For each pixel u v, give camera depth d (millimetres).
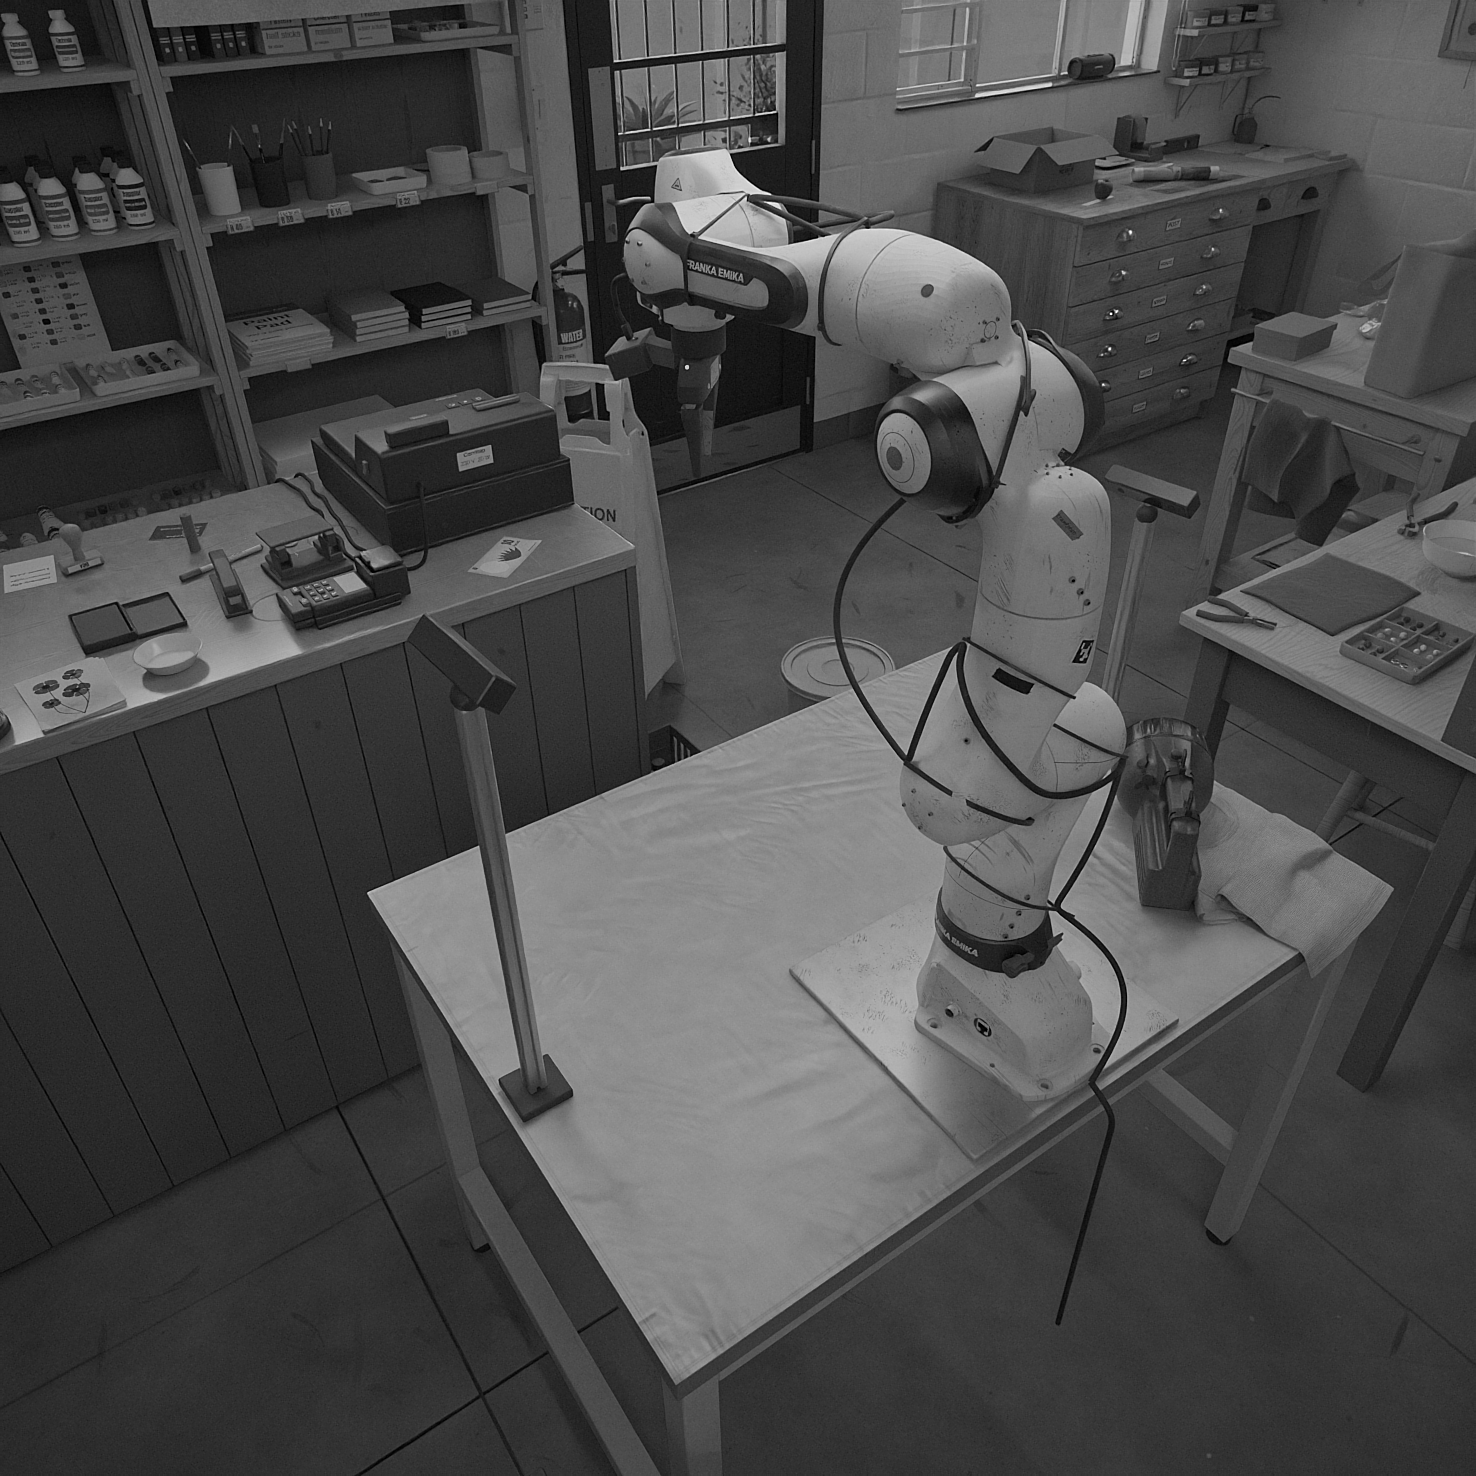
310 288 3281
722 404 4294
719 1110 1260
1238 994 1376
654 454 4218
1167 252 4192
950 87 4343
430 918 1499
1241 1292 1898
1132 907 1491
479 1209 1799
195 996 1892
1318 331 3034
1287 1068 1696
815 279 1077
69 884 1679
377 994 2111
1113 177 4345
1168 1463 1699
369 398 3490
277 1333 1875
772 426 4462
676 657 3264
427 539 1882
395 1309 1903
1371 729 1940
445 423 1890
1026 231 4088
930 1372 1807
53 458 3120
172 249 3011
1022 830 1213
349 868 1944
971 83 4359
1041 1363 1815
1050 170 4148
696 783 1709
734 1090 1280
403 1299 1916
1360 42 4627
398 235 3347
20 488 3109
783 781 1709
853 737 1791
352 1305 1909
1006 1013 1253
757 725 3171
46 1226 1941
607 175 3631
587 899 1521
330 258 3274
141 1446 1744
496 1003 1385
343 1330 1877
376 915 1537
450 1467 1713
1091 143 4153
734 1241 1140
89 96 2799
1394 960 2039
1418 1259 1937
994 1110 1244
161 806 1817
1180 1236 1977
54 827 1627
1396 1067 2242
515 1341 1858
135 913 1760
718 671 3386
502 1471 1707
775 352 4318
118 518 3086
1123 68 4738
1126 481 1567
